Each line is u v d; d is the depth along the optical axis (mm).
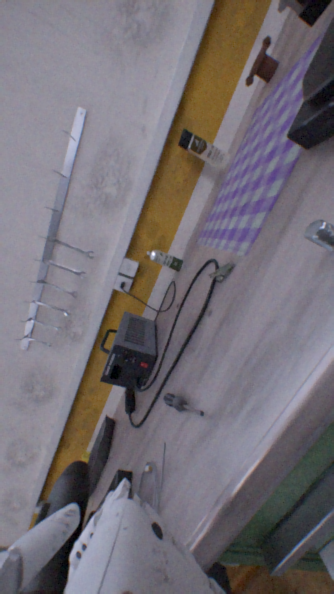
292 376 216
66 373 1223
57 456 1439
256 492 234
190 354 493
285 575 714
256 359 275
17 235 952
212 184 958
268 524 353
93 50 770
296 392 206
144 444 573
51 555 83
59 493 533
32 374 1203
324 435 289
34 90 791
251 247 398
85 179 904
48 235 960
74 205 933
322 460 308
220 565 923
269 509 338
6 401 1248
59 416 1274
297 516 335
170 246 1034
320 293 220
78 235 977
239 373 298
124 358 735
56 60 770
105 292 1040
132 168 907
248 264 385
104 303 1059
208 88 840
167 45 785
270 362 251
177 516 317
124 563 55
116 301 1104
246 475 227
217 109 866
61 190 905
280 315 263
